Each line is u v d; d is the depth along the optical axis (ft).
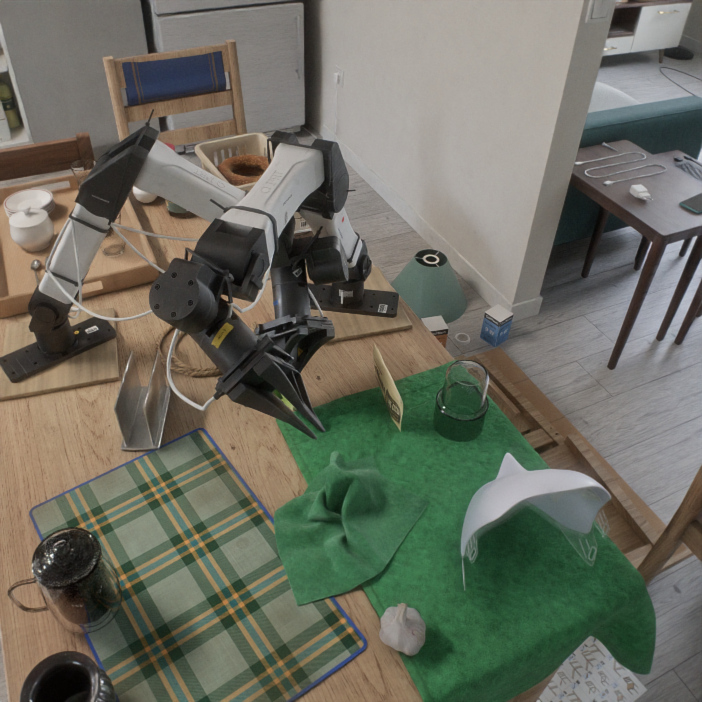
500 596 2.870
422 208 9.383
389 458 3.418
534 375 7.508
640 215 6.602
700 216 6.639
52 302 3.545
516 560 3.003
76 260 3.249
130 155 2.920
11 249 4.693
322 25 10.677
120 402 3.311
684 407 7.200
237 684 2.566
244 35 10.124
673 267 9.214
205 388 3.764
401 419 3.619
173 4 9.403
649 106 8.261
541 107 6.625
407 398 3.737
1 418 3.545
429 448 3.475
